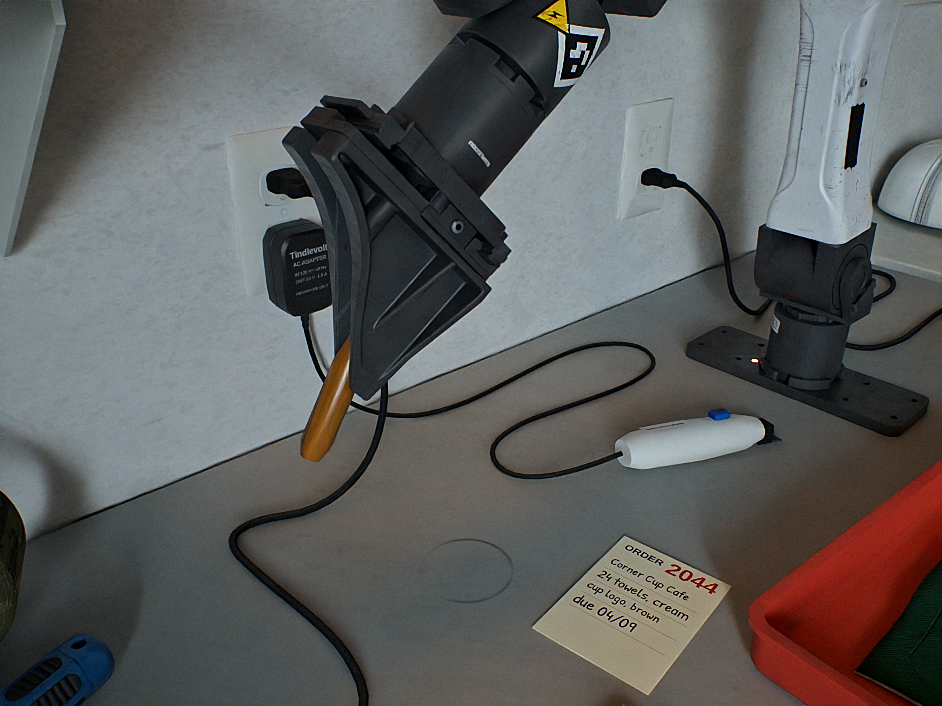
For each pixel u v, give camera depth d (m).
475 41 0.372
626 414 0.697
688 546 0.550
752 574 0.526
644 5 0.386
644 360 0.784
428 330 0.398
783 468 0.629
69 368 0.536
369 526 0.567
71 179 0.497
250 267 0.591
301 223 0.591
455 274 0.398
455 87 0.367
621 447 0.617
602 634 0.480
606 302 0.892
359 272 0.370
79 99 0.485
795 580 0.471
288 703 0.438
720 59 0.874
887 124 1.182
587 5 0.375
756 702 0.440
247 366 0.624
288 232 0.575
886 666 0.451
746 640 0.478
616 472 0.624
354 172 0.359
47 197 0.492
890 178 1.154
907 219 1.118
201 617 0.492
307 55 0.568
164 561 0.535
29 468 0.542
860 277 0.663
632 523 0.571
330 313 0.657
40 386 0.528
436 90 0.369
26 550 0.544
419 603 0.503
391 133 0.334
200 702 0.438
